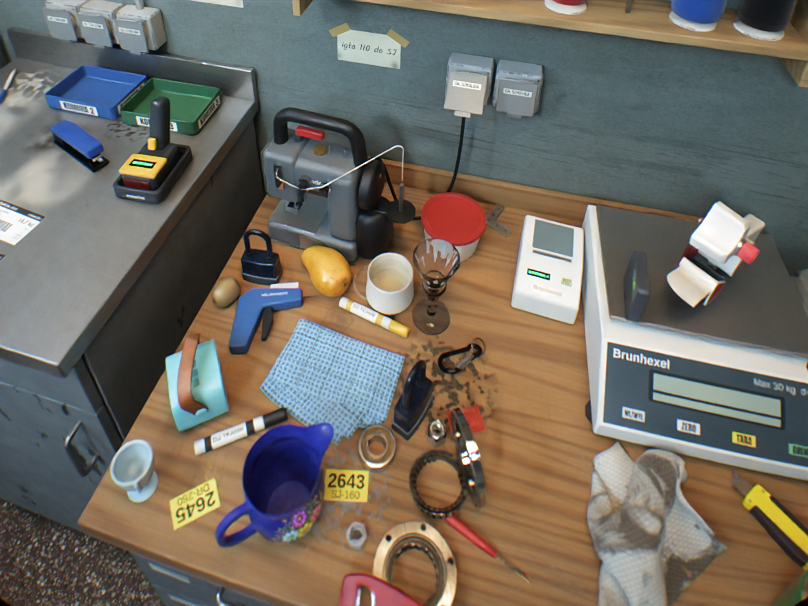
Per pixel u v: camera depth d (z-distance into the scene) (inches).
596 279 35.65
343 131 37.17
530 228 40.61
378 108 45.79
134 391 36.00
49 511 46.45
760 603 24.95
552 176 44.90
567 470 30.23
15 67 51.09
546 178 45.14
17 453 40.37
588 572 26.45
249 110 46.79
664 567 26.52
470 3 34.81
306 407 32.35
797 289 38.16
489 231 44.36
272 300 37.66
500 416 32.54
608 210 39.65
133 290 34.50
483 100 38.19
